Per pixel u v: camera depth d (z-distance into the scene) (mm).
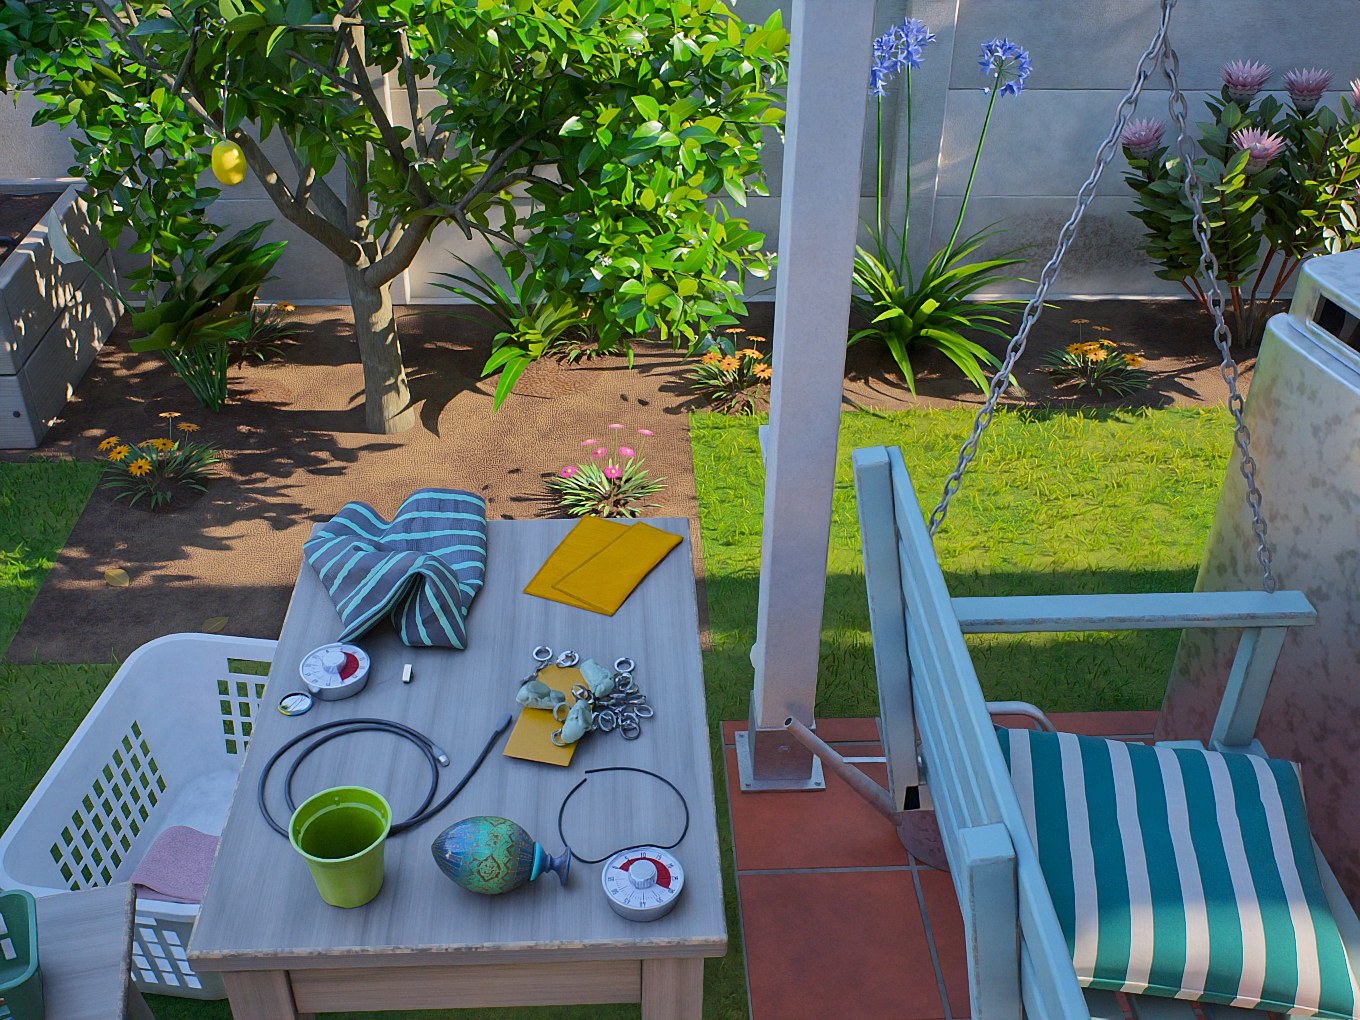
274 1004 1348
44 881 2064
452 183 3039
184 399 3573
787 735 2428
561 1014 2087
